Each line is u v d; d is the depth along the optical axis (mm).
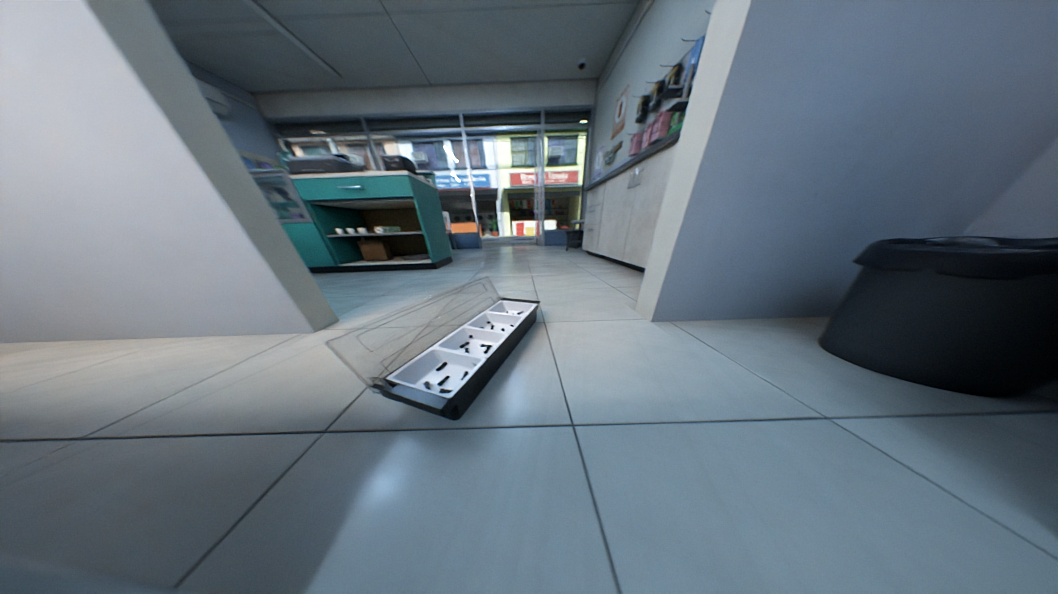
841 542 203
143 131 424
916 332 370
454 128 2952
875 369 422
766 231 535
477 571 193
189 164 453
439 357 446
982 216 520
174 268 570
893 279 384
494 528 221
